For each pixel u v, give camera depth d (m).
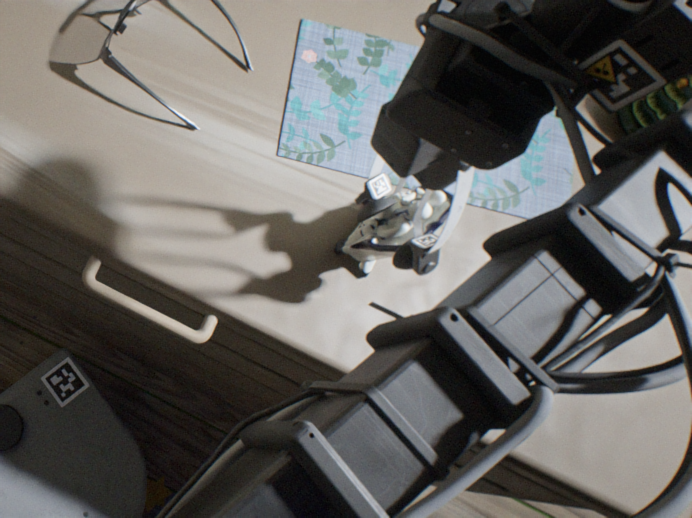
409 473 0.246
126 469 1.041
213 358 0.903
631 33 0.310
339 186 0.705
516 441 0.240
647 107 0.693
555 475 0.638
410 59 0.742
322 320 0.669
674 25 0.294
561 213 0.270
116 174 0.705
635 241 0.269
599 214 0.276
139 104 0.726
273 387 0.886
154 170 0.707
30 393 1.068
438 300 0.675
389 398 0.253
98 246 0.689
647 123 0.693
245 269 0.681
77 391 1.070
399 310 0.672
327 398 0.281
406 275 0.682
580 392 0.253
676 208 0.279
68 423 1.057
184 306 0.748
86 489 1.032
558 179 0.708
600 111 0.732
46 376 1.075
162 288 0.687
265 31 0.751
